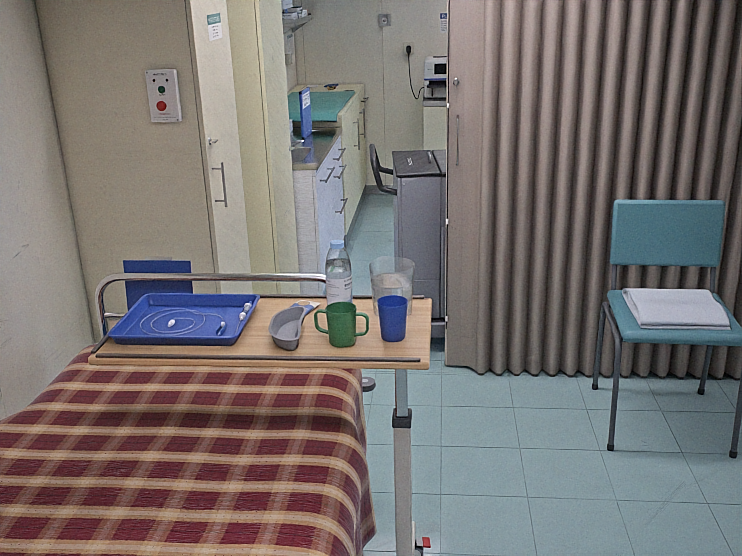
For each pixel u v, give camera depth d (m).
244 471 1.831
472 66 3.068
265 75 3.299
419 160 3.605
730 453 2.859
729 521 2.538
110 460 1.889
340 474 1.833
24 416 2.095
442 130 5.680
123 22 2.551
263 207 3.492
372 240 5.298
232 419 2.049
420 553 2.379
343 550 1.642
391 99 6.124
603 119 3.050
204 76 2.658
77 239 2.844
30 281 2.530
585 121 3.046
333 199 4.542
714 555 2.395
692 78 2.966
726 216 3.140
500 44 3.005
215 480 1.801
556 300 3.318
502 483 2.751
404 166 3.501
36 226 2.565
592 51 2.947
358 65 6.052
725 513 2.575
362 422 2.305
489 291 3.360
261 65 3.270
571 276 3.295
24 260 2.494
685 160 3.067
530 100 3.030
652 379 3.415
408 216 3.445
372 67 6.048
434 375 3.499
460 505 2.644
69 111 2.674
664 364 3.382
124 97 2.640
